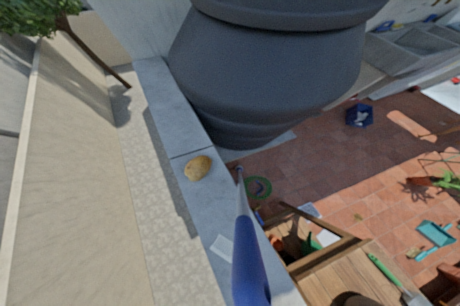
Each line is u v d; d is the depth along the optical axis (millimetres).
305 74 315
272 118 421
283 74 311
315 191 1280
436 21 1158
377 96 1747
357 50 336
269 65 301
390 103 1824
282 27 245
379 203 1236
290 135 1129
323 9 224
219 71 336
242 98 357
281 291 285
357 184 1314
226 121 518
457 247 1088
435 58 985
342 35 284
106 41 5254
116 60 6046
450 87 1985
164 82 589
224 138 749
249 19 245
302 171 1370
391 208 1217
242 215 154
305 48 281
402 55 953
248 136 632
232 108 388
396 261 1044
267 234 898
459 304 805
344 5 229
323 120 1678
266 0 230
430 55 906
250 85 333
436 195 1273
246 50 293
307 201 1238
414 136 1580
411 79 1432
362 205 1227
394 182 1327
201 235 330
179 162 417
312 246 810
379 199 1252
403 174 1366
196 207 359
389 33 1054
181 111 513
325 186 1303
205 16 303
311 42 276
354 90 1328
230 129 571
